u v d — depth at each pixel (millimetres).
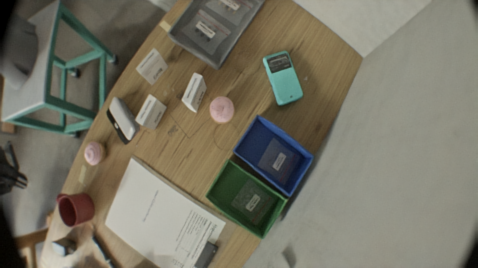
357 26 558
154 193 559
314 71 625
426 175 178
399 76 351
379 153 301
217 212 566
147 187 560
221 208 513
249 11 634
